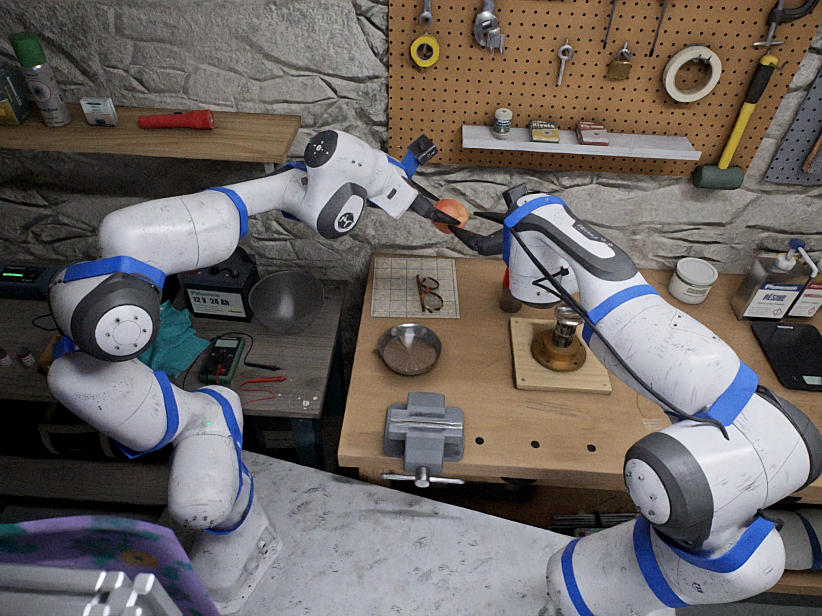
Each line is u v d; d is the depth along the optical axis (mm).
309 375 1467
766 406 600
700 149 1361
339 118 1385
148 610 234
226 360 1452
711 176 1349
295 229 1627
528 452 1183
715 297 1561
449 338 1416
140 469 1926
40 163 1523
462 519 1231
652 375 615
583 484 1301
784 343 1414
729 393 586
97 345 691
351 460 1180
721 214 1511
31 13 1255
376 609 1094
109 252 741
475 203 1531
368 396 1277
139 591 223
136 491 1867
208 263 825
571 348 1326
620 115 1314
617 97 1286
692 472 548
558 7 1164
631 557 726
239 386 1430
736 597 604
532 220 818
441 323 1454
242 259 1549
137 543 261
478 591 1123
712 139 1342
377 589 1120
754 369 1372
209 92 1358
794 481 574
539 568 1160
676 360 595
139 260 748
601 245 738
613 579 752
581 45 1213
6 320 1578
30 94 1388
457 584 1132
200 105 1382
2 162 1527
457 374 1332
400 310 1481
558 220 800
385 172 980
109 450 1863
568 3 1158
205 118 1281
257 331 1576
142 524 243
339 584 1125
